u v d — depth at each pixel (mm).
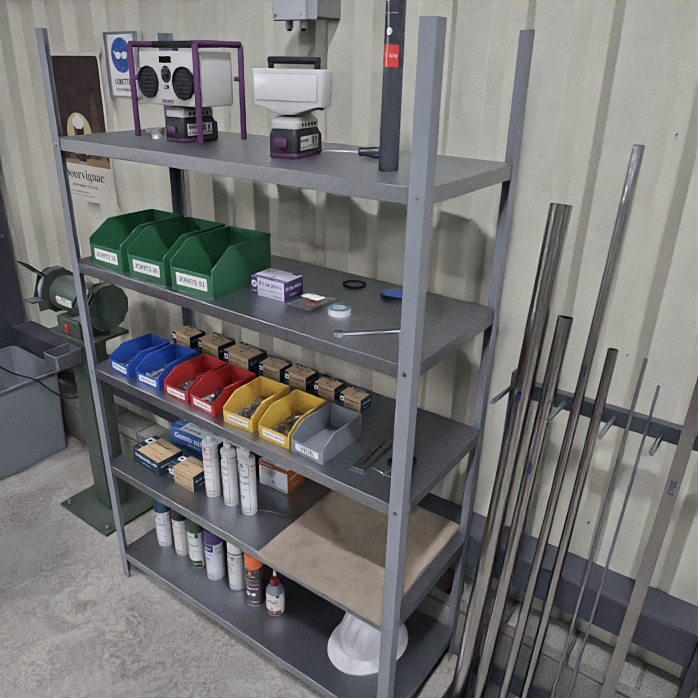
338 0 1708
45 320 3360
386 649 1641
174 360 2091
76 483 2962
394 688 1891
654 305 1517
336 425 1754
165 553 2391
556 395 1550
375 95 1796
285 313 1554
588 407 1510
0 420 2870
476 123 1610
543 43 1452
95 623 2230
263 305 1601
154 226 1825
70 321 2398
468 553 1959
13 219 3170
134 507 2796
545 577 1815
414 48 1640
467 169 1361
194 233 1761
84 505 2800
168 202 2419
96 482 2768
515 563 1668
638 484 1674
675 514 1681
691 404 1347
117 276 1806
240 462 1919
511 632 1960
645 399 1588
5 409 2874
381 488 1515
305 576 1751
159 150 1546
